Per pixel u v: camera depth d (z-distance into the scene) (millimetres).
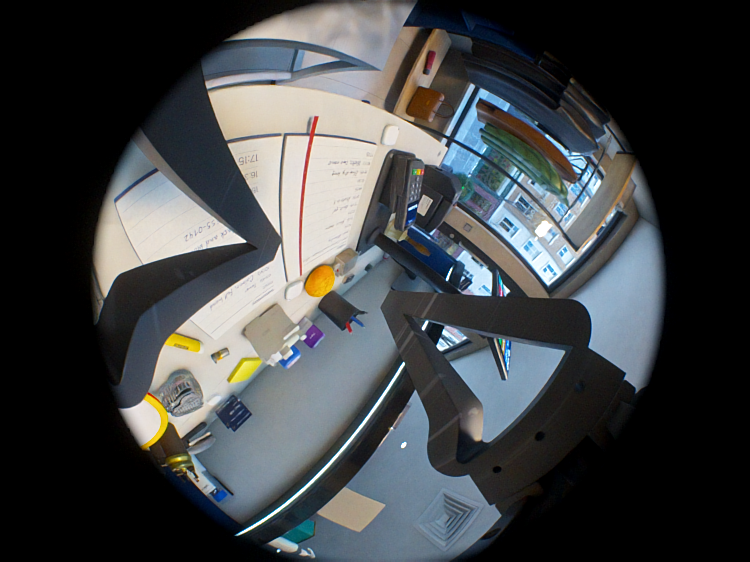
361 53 90
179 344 77
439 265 717
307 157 121
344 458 187
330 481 141
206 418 151
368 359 465
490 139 571
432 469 1001
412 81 504
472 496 374
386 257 701
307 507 79
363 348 481
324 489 125
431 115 707
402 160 235
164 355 61
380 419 251
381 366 463
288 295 261
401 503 678
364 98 613
